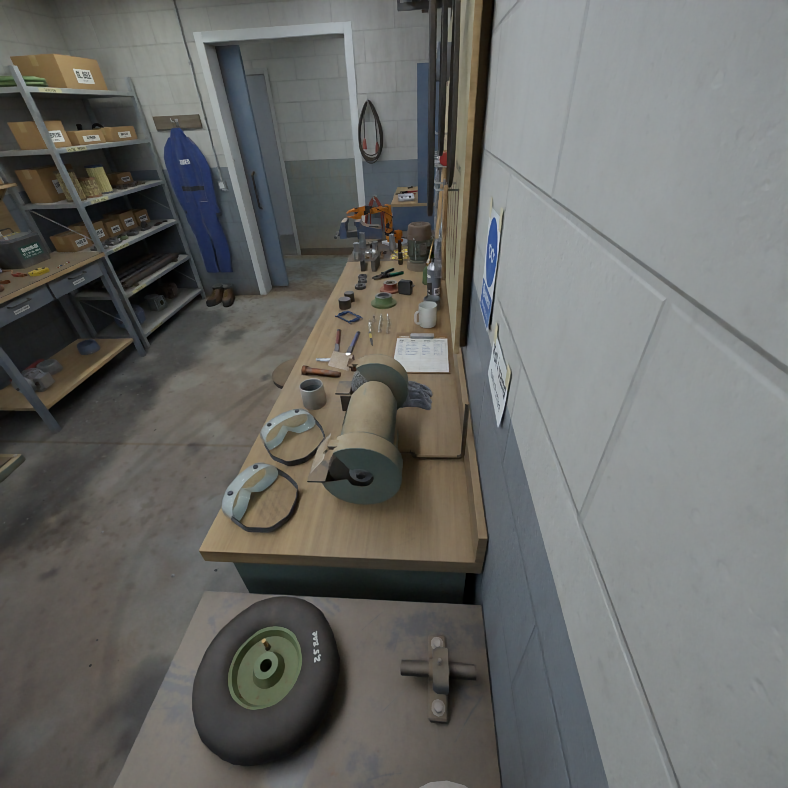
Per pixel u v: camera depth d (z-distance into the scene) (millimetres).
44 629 1613
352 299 1966
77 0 3105
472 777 633
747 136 157
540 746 426
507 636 597
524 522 502
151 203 3995
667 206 209
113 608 1671
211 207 3886
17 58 2761
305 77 4471
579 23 334
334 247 5607
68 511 2101
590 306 306
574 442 337
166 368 3269
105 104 3511
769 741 145
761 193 151
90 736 1325
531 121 485
